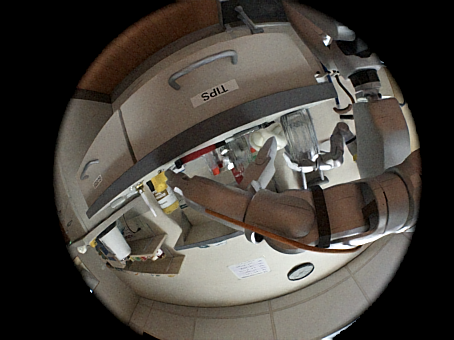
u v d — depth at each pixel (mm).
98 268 983
